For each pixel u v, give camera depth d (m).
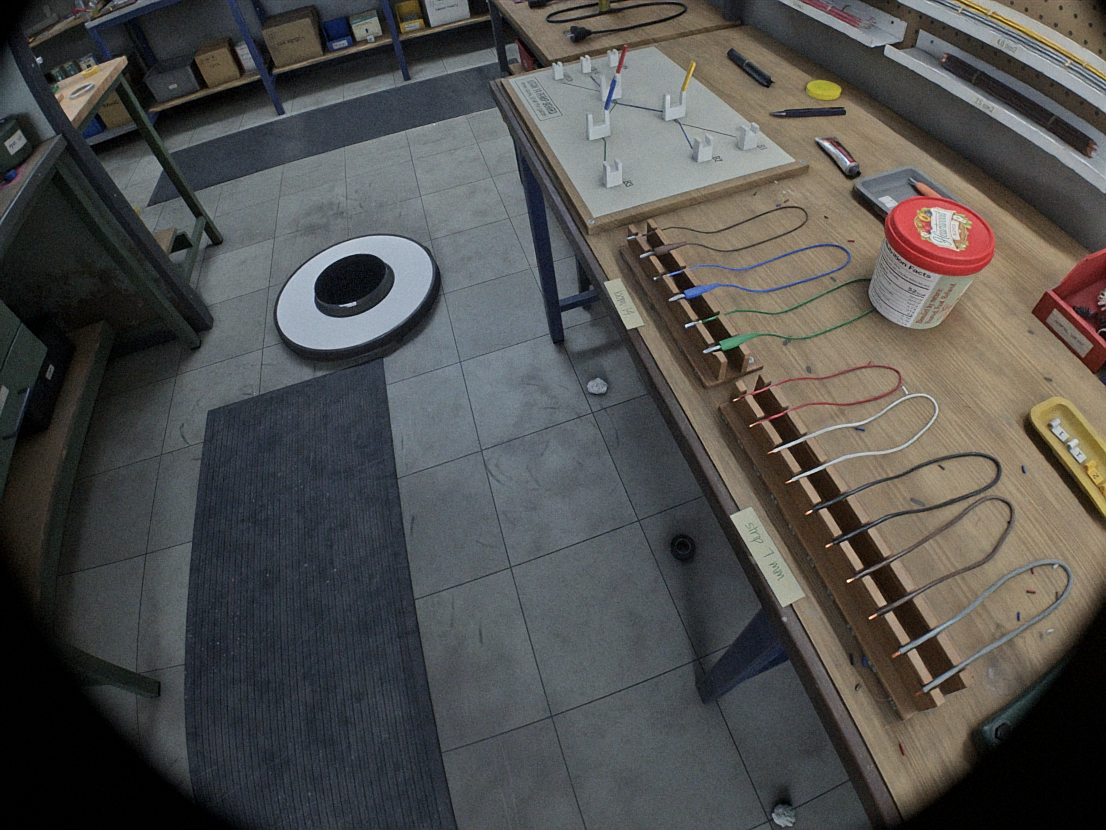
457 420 1.549
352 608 1.212
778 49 1.118
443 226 2.192
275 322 1.821
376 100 3.098
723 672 0.769
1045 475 0.450
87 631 1.181
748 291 0.649
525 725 1.025
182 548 1.342
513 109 1.034
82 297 1.652
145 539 1.364
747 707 1.005
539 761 0.977
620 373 1.605
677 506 1.315
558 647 1.125
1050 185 0.671
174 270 1.756
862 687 0.364
